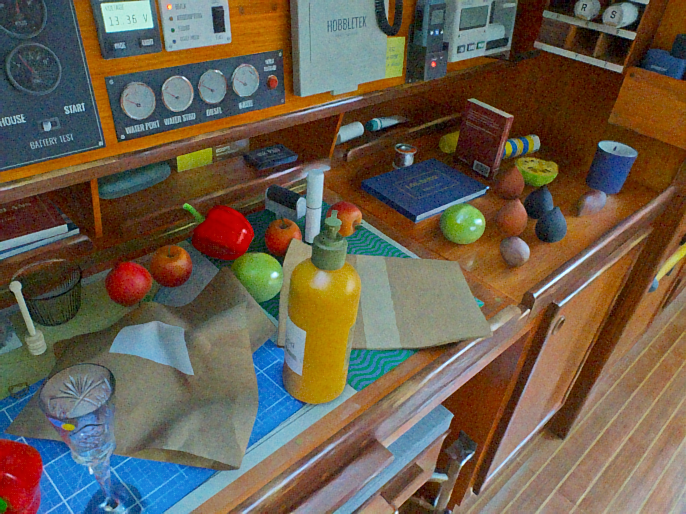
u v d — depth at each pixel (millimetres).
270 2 825
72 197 915
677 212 1194
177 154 803
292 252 853
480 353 768
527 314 838
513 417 1151
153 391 624
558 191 1173
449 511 1360
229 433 581
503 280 894
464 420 1202
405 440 1035
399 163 1188
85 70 679
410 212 1016
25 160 670
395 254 923
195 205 966
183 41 748
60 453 572
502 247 912
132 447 581
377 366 712
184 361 616
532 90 1351
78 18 655
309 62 883
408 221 1020
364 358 721
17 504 466
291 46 882
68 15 643
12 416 603
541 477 1552
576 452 1631
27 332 712
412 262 900
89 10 659
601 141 1182
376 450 632
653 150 1195
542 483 1537
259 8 817
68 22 646
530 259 951
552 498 1502
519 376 1084
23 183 673
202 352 598
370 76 991
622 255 1117
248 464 585
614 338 1414
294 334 604
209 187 1060
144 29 703
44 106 662
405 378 704
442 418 1084
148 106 751
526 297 841
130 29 691
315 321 578
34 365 669
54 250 822
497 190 1115
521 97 1379
